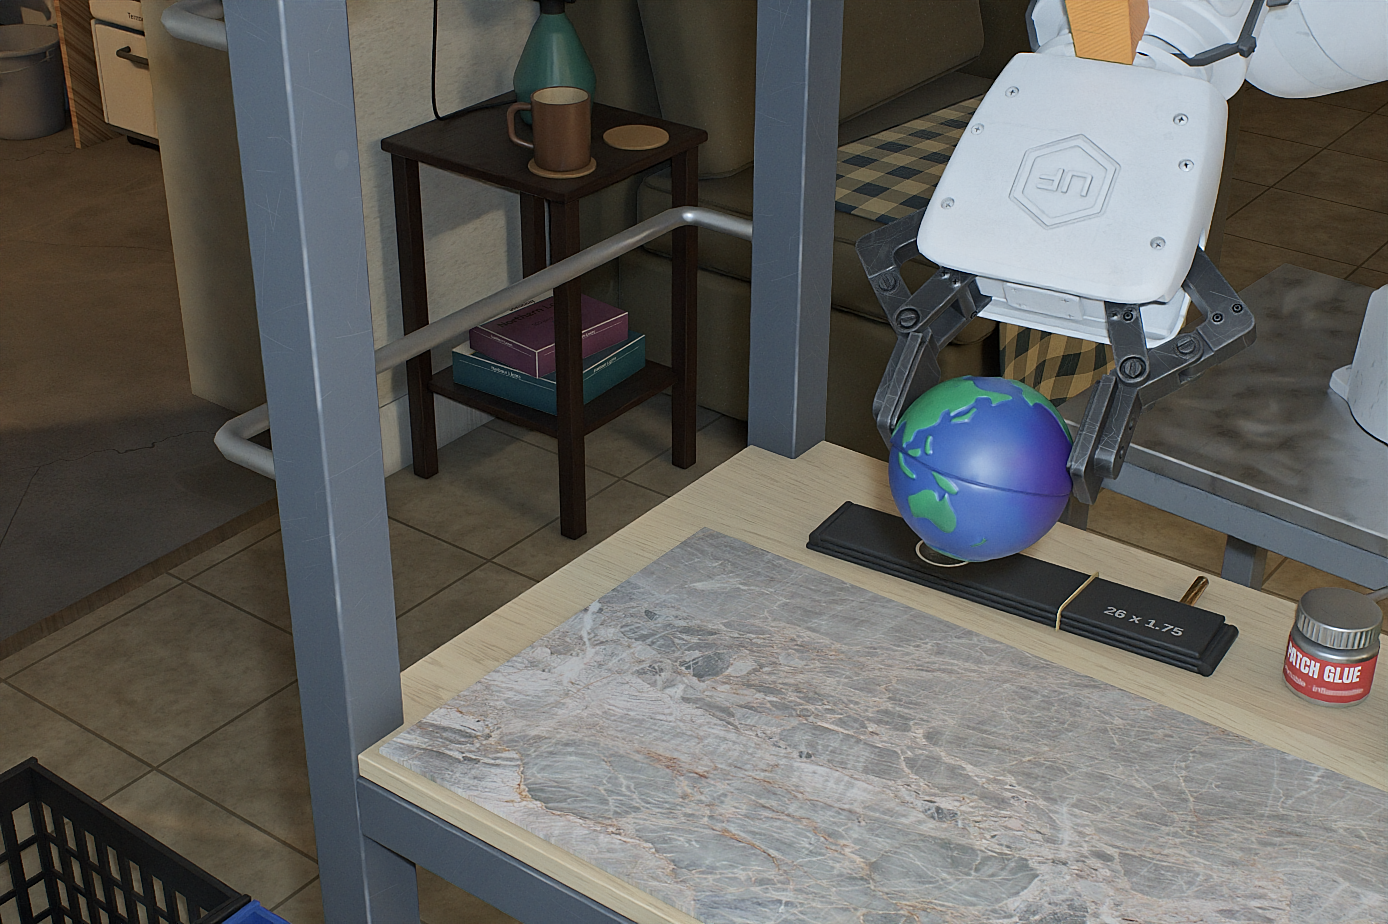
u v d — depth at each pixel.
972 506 0.695
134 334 3.496
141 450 3.116
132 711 2.504
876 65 3.145
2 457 3.094
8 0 5.122
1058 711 0.944
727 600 1.029
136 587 2.761
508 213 3.112
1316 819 0.874
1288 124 4.521
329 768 0.930
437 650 0.993
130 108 4.238
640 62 2.970
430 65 2.868
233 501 2.976
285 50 0.752
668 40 2.863
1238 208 4.057
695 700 0.951
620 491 3.008
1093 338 0.754
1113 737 0.926
